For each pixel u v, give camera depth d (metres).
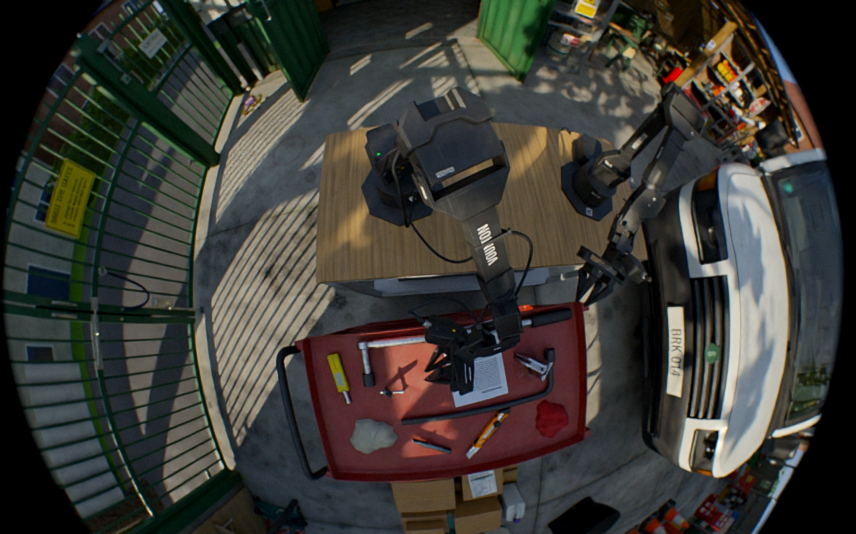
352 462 0.554
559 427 0.537
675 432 0.672
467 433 0.567
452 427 0.570
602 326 1.433
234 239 1.542
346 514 1.243
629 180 1.596
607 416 1.333
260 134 1.679
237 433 1.330
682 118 0.198
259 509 1.126
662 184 0.299
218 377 1.394
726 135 1.451
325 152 0.636
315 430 1.355
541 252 0.590
